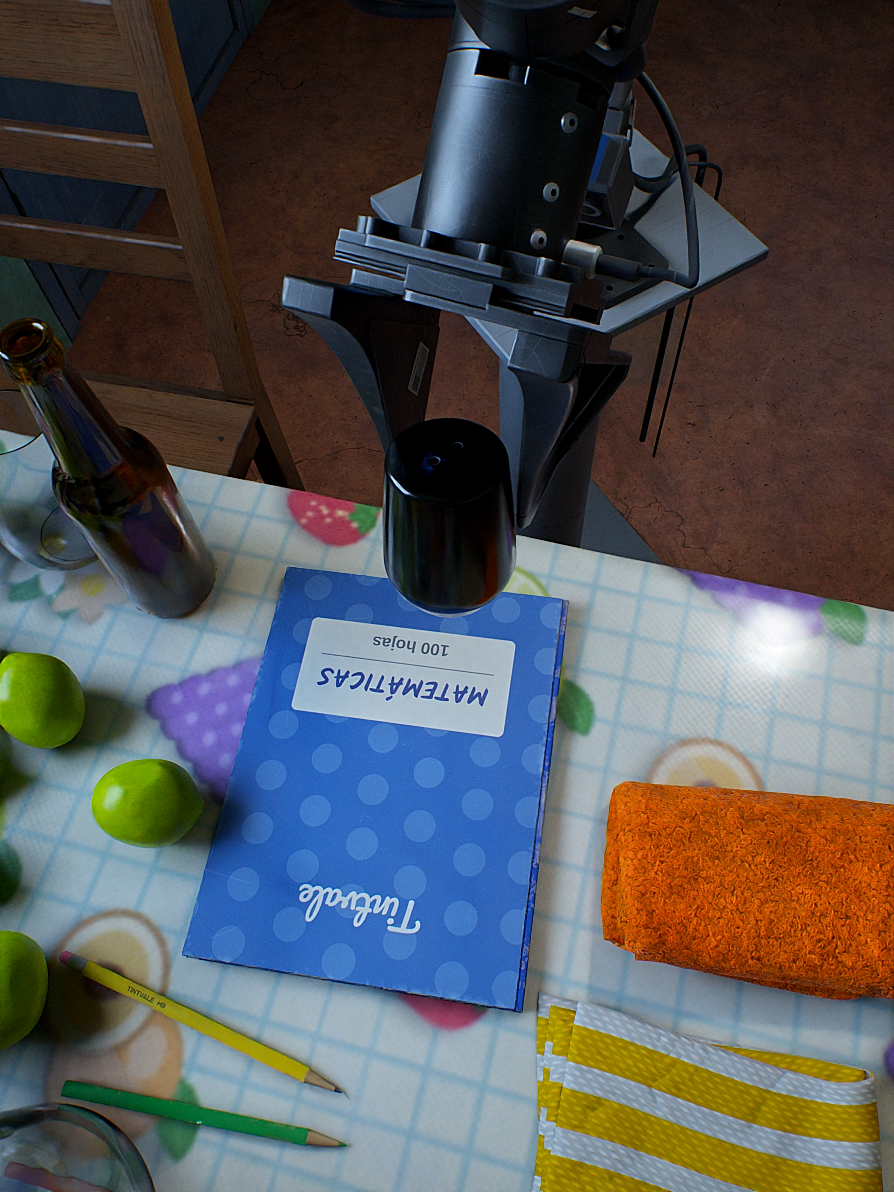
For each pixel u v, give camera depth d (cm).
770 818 52.0
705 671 59.0
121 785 52.1
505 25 25.1
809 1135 46.6
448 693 58.0
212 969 52.1
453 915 51.9
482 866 53.1
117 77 81.8
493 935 51.4
